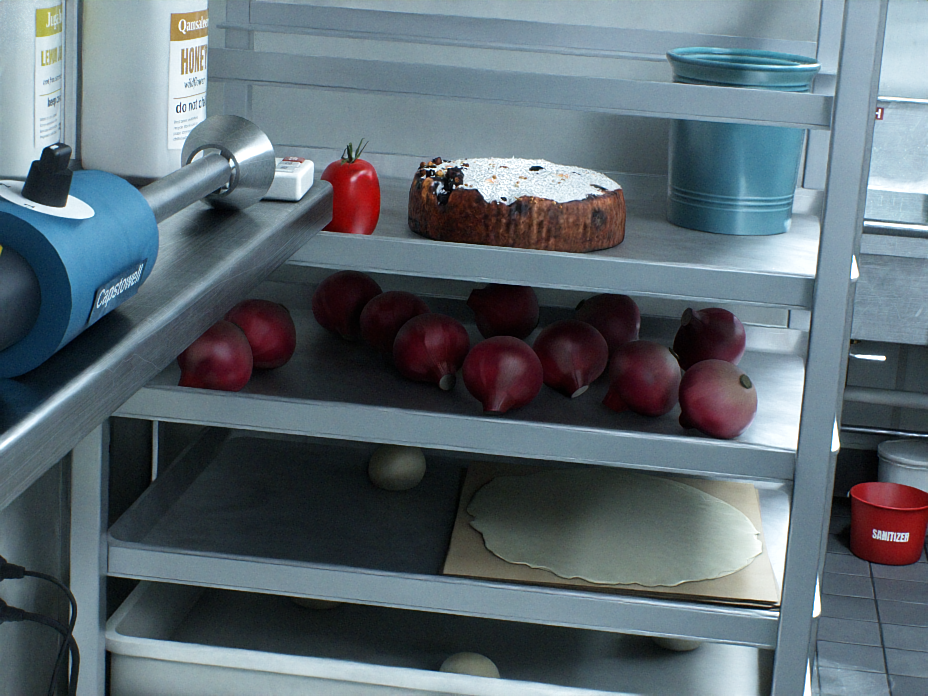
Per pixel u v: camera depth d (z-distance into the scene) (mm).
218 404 1774
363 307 2065
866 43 1597
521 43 2129
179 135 1561
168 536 1924
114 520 2268
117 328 1131
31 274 1001
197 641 2060
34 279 1002
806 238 1970
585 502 2052
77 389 1023
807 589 1712
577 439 1735
